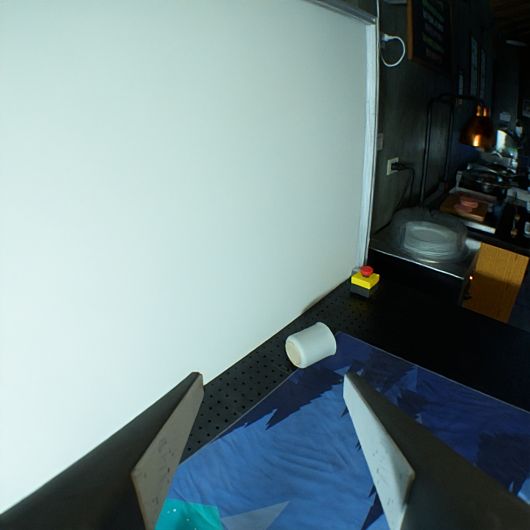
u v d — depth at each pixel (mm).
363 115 942
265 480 548
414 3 1275
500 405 639
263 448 612
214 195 623
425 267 1241
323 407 699
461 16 2002
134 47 408
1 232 356
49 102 351
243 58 561
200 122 546
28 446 446
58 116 368
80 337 493
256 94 616
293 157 760
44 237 408
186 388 118
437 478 56
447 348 835
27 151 352
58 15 305
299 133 749
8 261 374
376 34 817
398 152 1546
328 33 710
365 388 116
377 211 1532
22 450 437
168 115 496
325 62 737
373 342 880
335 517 473
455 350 824
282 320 934
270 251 801
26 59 302
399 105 1420
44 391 459
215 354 763
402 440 75
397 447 73
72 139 395
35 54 308
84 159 419
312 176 838
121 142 453
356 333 917
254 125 640
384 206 1582
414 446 71
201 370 743
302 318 987
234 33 525
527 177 2802
